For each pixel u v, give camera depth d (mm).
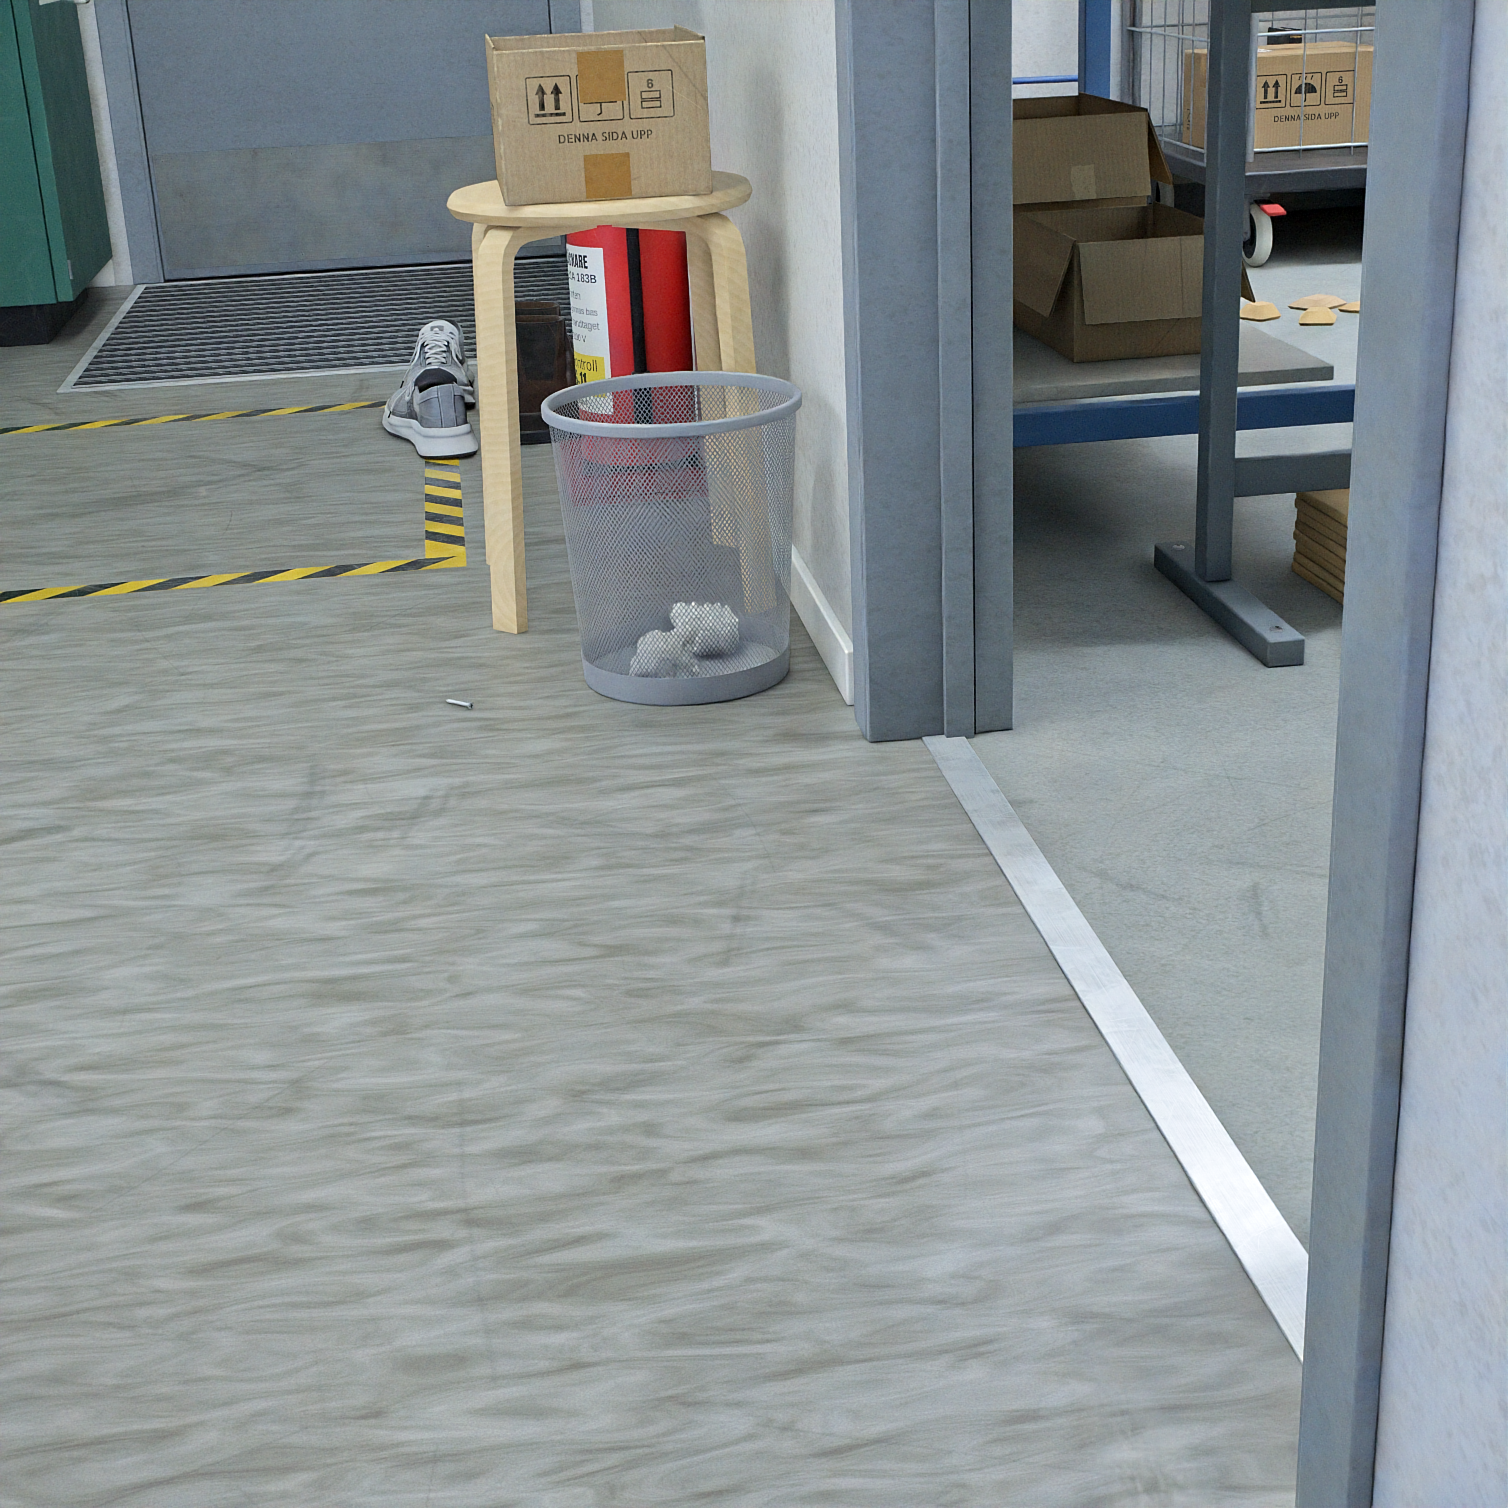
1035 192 3044
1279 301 4220
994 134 1935
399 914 1803
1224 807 1936
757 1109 1488
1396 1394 968
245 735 2216
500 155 2328
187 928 1795
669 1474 1146
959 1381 1207
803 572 2459
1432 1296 919
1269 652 2264
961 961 1680
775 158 2447
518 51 2291
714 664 2346
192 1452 1179
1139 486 2975
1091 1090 1492
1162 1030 1565
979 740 2114
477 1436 1181
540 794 2034
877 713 2110
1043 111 3351
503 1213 1382
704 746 2131
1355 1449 995
